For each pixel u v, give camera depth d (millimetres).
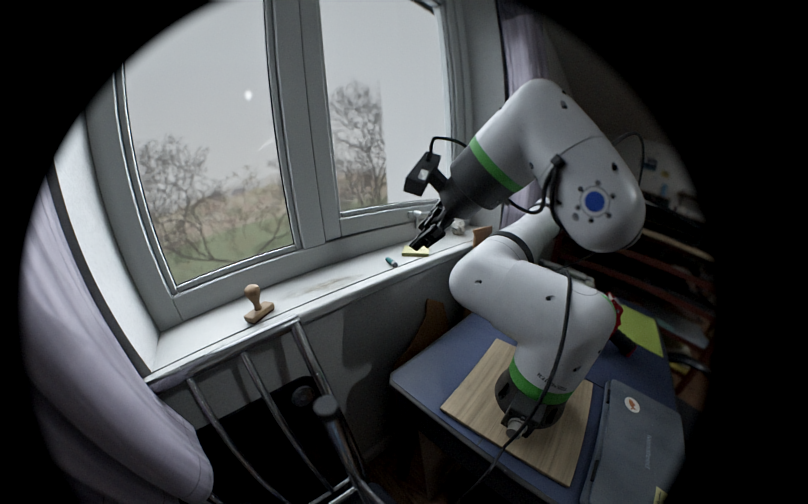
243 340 293
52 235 83
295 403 493
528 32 311
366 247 659
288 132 388
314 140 437
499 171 226
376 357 652
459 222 775
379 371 692
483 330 585
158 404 209
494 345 517
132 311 278
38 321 57
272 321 384
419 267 559
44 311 63
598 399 331
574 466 237
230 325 384
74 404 77
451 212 329
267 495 536
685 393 691
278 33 248
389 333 645
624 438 227
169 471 147
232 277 452
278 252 514
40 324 59
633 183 109
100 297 193
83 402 84
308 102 382
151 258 322
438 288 721
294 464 565
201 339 351
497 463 289
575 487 213
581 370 239
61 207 116
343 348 551
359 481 283
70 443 75
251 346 298
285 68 305
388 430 942
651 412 238
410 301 649
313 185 482
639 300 848
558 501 206
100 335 137
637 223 116
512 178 226
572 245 1224
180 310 398
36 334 55
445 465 735
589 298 220
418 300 673
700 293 519
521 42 354
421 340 742
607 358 415
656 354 371
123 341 233
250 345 296
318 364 350
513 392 341
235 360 379
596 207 139
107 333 154
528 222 409
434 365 497
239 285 470
